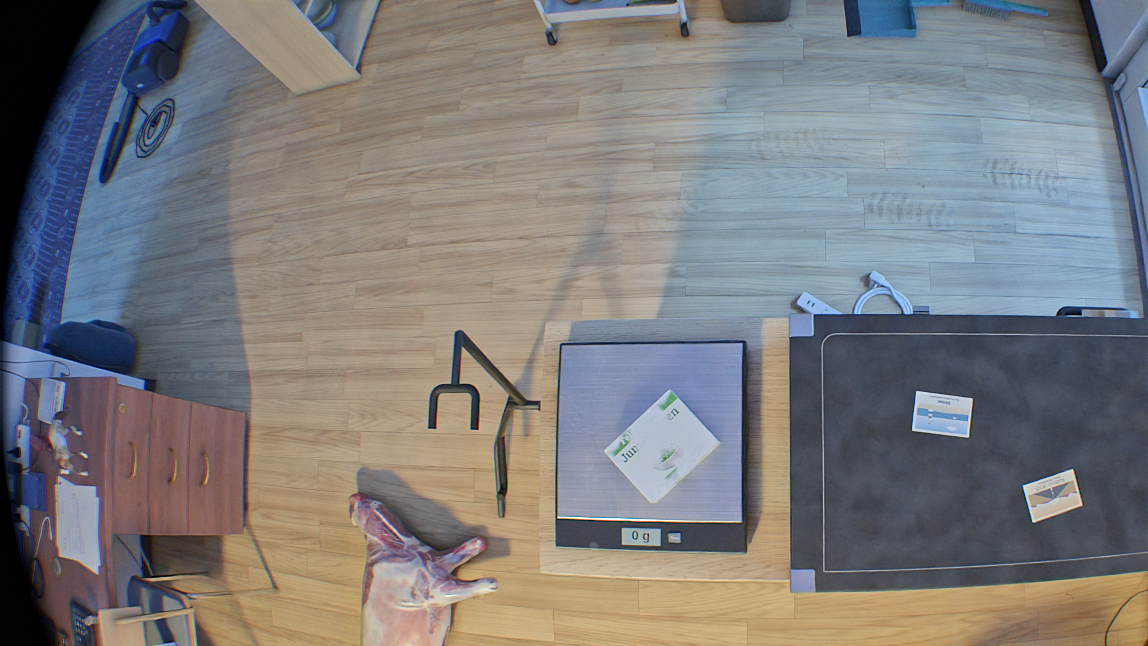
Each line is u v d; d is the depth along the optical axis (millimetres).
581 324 1157
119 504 1185
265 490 1850
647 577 1092
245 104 2092
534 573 1826
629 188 2001
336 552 1824
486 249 1973
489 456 1876
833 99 2048
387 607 1631
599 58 2077
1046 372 1005
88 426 1139
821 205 1992
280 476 1858
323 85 2066
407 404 1898
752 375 1144
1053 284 1958
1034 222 1988
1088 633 1800
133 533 1229
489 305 1945
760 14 2043
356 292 1954
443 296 1950
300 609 1790
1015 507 974
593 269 1961
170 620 1339
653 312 1941
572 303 1946
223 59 2142
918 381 1002
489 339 1929
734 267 1962
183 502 1471
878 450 987
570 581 1823
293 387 1905
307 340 1930
